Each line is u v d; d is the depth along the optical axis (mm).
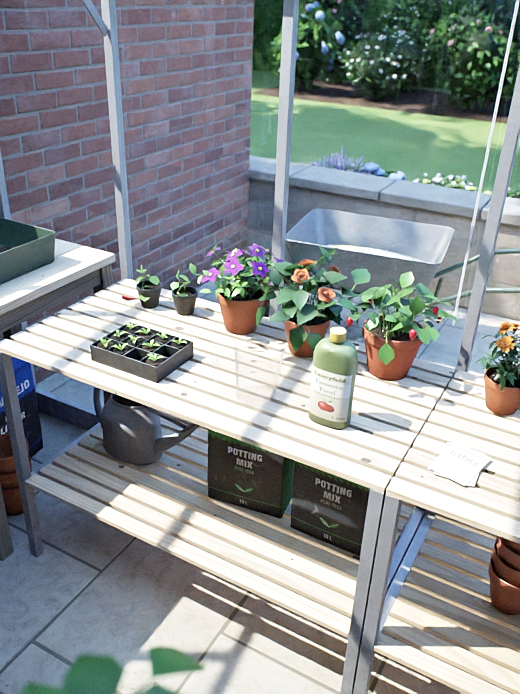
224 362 1800
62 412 2883
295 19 1709
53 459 2180
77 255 2232
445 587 1748
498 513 1331
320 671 1892
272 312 2110
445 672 1532
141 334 1831
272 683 1853
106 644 1945
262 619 2038
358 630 1590
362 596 1535
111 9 1957
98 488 2039
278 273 1753
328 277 1742
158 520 1928
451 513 1316
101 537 2311
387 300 1678
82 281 2194
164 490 2041
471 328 1805
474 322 1794
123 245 2305
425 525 1970
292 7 1687
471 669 1542
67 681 419
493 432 1557
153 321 2000
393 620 1652
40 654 1909
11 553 2229
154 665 449
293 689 1840
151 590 2119
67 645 1938
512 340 1523
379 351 1624
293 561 1808
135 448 2109
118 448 2130
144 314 2040
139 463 2136
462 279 1728
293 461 1921
